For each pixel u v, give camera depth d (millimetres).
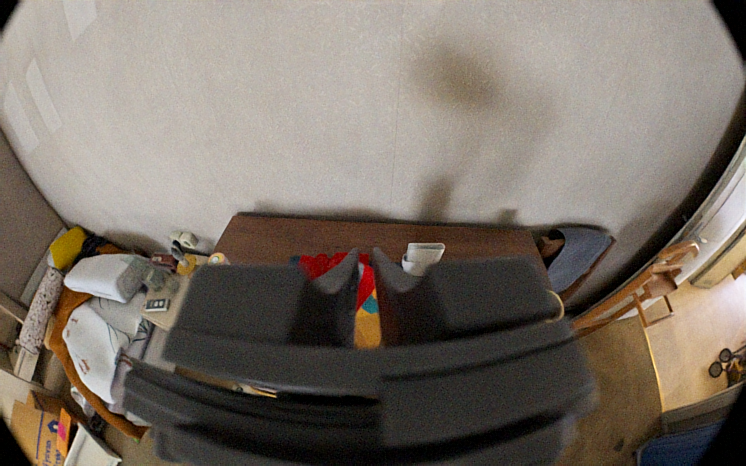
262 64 361
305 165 545
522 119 394
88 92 321
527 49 287
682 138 249
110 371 468
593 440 550
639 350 820
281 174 570
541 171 480
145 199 689
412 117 434
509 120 403
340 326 62
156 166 560
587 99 316
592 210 542
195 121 451
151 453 545
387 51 340
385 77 377
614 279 884
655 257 521
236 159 539
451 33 299
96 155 511
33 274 636
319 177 570
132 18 220
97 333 540
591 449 515
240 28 301
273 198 638
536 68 308
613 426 549
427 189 570
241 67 362
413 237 608
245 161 543
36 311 415
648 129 295
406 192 584
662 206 450
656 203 450
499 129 423
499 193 552
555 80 313
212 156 533
